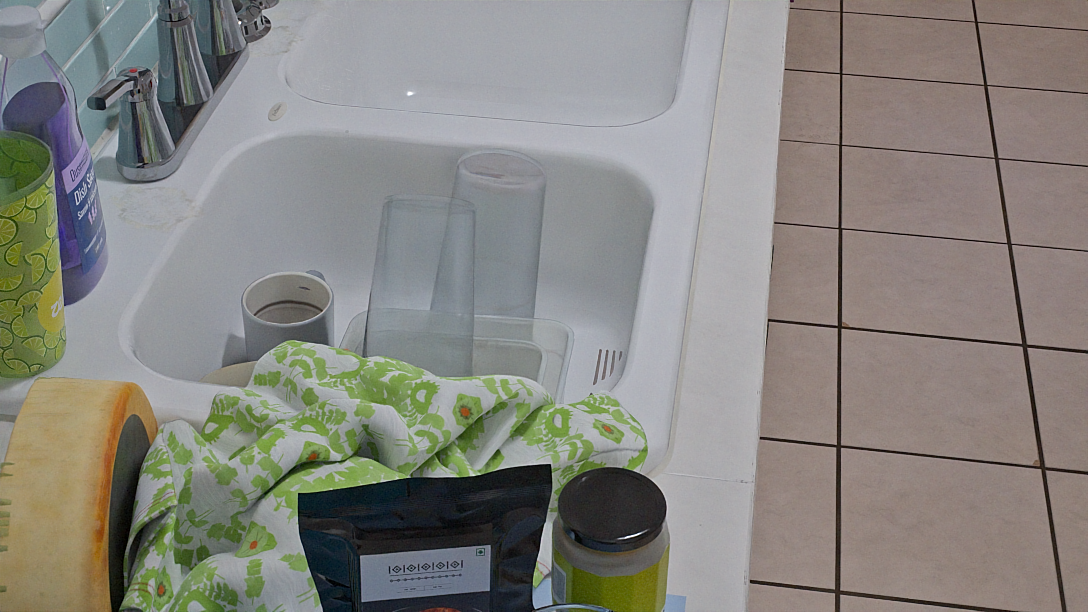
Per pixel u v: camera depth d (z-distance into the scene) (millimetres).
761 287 1282
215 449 1105
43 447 939
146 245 1290
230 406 1103
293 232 1492
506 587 928
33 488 919
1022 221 3024
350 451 1025
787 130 3299
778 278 2863
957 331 2739
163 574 979
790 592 2238
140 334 1230
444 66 1850
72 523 911
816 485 2418
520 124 1456
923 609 2214
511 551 918
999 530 2342
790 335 2725
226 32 1512
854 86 3457
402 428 1030
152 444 1030
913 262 2909
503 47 1827
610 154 1413
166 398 1132
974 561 2290
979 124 3326
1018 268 2896
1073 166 3191
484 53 1835
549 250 1472
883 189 3113
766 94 1545
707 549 1040
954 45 3621
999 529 2344
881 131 3298
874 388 2610
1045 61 3561
